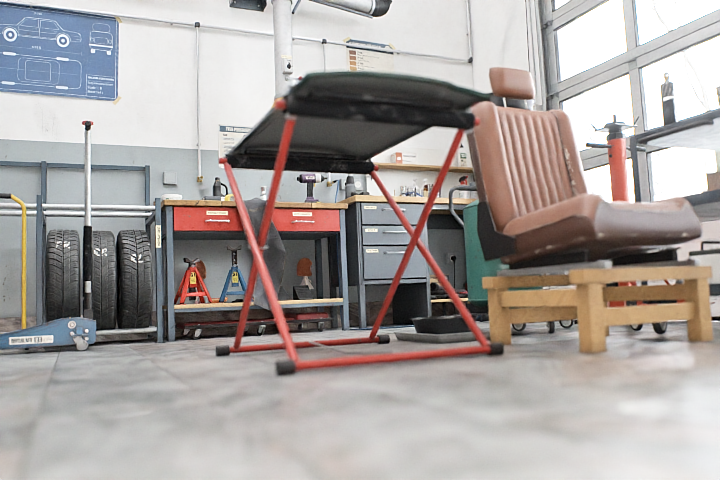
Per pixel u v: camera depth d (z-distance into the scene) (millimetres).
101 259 3586
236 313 4497
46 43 4153
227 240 4531
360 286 4296
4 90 4023
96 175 4213
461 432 964
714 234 3394
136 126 4349
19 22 4101
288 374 1836
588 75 4228
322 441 944
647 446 822
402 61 5273
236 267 4183
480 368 1778
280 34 4309
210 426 1094
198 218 3935
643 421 976
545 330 3341
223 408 1279
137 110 4362
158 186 4371
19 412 1318
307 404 1289
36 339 3213
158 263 3746
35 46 4123
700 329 2274
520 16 4954
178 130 4464
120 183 4270
